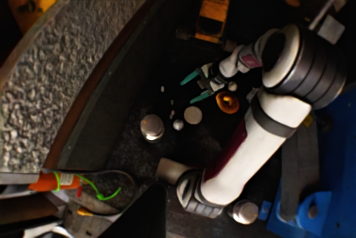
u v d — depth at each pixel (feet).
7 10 0.722
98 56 0.824
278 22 2.992
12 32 0.850
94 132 1.443
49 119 0.643
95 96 1.236
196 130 2.228
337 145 1.254
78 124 1.143
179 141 2.178
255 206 1.625
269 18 3.000
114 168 1.933
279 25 2.963
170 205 1.376
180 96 2.352
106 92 1.391
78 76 0.736
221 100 2.283
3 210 0.968
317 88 0.363
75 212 1.859
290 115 0.450
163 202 0.793
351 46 1.187
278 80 0.410
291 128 0.475
